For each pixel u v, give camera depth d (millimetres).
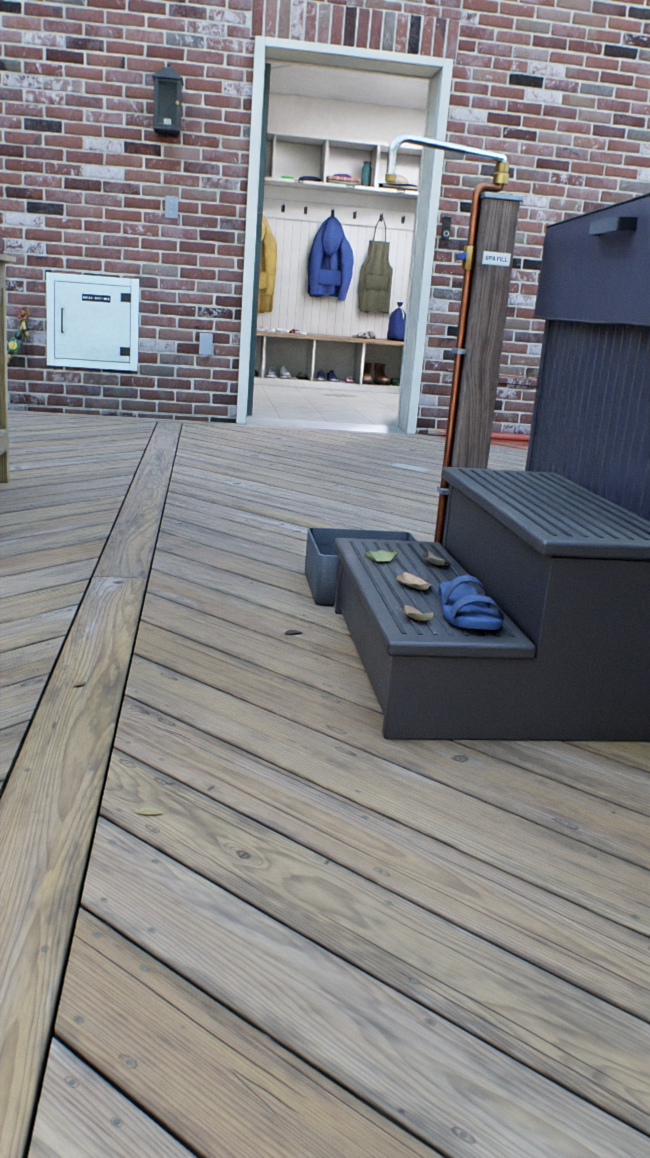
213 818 1300
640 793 1465
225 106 4932
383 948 1061
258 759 1477
